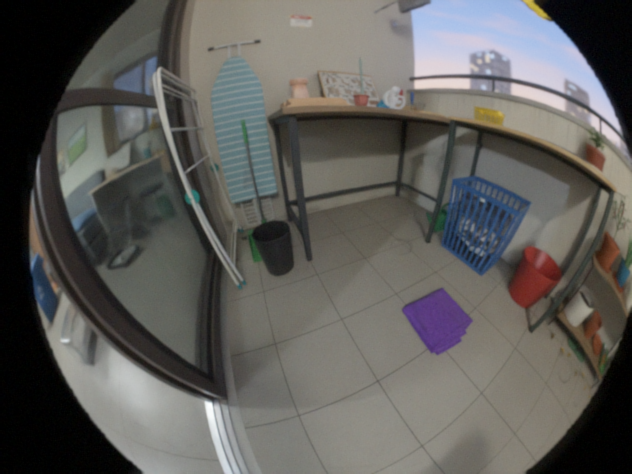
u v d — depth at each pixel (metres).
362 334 0.690
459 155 1.117
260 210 1.164
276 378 0.539
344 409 0.450
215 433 0.314
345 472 0.254
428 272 0.952
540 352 0.412
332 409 0.451
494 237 0.745
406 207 1.614
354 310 0.790
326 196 1.483
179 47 0.415
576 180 0.389
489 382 0.420
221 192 1.169
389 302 0.813
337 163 1.441
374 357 0.605
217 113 0.826
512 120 0.659
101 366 0.271
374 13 0.803
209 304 0.718
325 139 1.296
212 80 0.762
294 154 0.728
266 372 0.555
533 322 0.556
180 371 0.296
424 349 0.606
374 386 0.512
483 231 0.802
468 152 1.040
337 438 0.364
